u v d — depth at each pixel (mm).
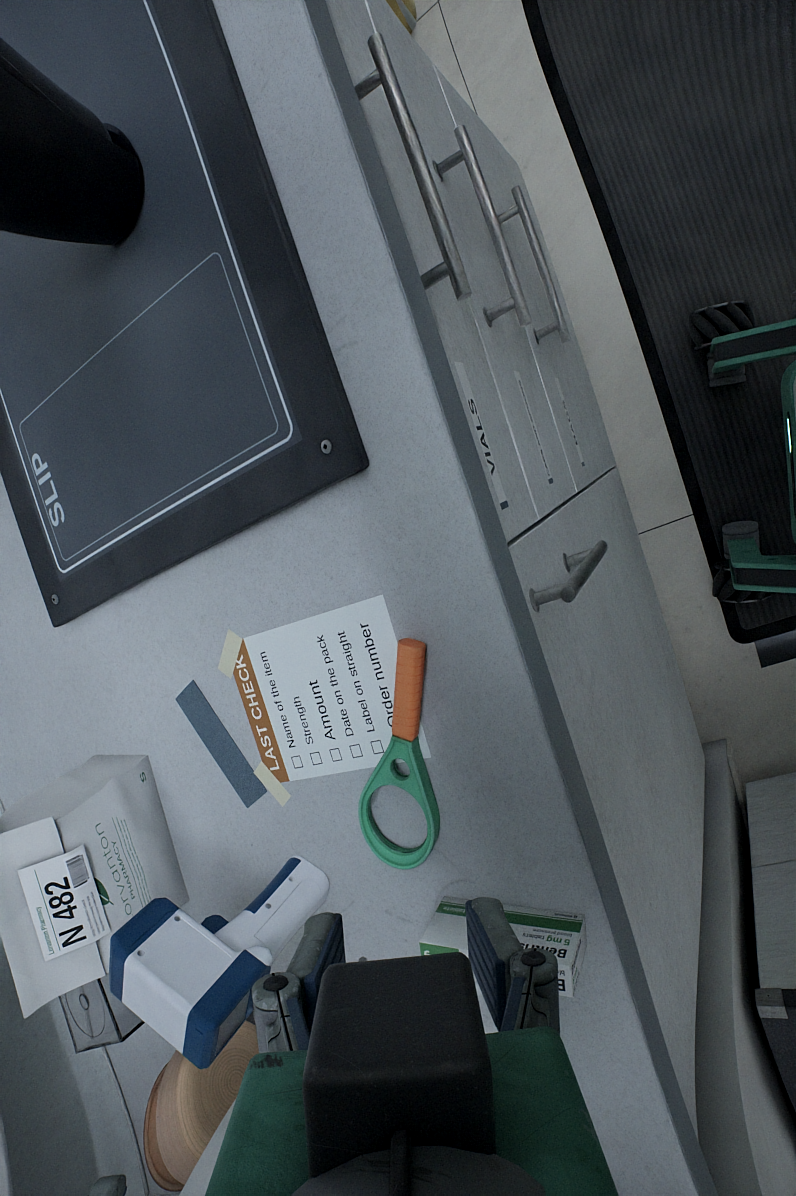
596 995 418
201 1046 363
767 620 1158
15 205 343
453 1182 92
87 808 490
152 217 415
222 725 503
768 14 976
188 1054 371
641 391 1171
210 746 509
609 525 900
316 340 386
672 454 1172
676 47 1021
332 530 424
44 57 423
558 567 607
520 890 425
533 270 901
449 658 409
